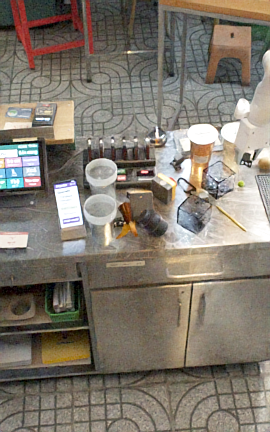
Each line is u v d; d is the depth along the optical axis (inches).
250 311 81.99
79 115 143.77
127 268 72.04
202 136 73.60
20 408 93.90
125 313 79.71
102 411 93.37
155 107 145.46
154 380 96.79
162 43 111.70
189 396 94.86
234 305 80.47
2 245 69.54
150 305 78.73
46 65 158.41
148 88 150.78
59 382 96.78
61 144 82.42
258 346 89.86
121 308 78.70
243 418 92.32
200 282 76.10
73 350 94.27
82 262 71.74
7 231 71.75
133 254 69.77
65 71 156.40
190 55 160.61
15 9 158.47
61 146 82.14
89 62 148.65
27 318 82.50
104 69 156.76
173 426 91.61
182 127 140.14
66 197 69.48
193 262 72.23
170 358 90.45
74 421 92.35
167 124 140.97
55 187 68.94
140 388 95.88
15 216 73.39
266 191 75.31
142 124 141.11
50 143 74.34
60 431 91.32
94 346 87.41
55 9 178.37
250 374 97.28
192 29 169.55
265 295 79.21
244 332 86.28
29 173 72.31
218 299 79.00
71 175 78.19
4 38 167.80
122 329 82.80
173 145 81.94
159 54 113.71
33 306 83.74
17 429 91.64
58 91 150.48
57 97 148.79
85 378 97.19
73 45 156.03
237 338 87.46
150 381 96.68
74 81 153.31
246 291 78.09
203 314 78.81
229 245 70.00
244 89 149.88
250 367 98.12
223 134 73.80
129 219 70.85
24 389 96.05
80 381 96.85
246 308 81.31
